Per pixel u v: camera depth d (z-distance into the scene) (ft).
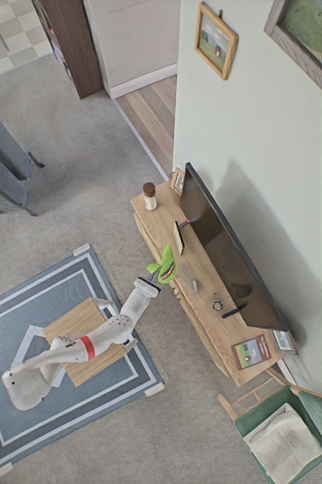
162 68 7.541
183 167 5.250
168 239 4.566
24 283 6.190
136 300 2.806
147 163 7.061
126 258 6.375
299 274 3.193
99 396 5.518
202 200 3.239
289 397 4.082
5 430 5.283
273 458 3.795
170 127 7.388
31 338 5.844
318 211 2.326
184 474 5.083
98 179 6.940
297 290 3.429
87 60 6.608
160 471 5.102
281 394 4.127
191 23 2.497
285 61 1.779
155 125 7.409
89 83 7.334
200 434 5.311
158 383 5.604
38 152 7.205
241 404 5.477
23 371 1.797
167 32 6.460
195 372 5.682
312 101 1.762
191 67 2.976
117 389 5.564
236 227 4.361
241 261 2.958
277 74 1.913
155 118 7.480
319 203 2.261
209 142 3.665
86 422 5.359
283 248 3.271
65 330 4.172
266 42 1.833
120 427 5.354
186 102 3.615
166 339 5.881
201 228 3.879
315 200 2.292
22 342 5.815
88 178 6.952
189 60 2.925
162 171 6.982
